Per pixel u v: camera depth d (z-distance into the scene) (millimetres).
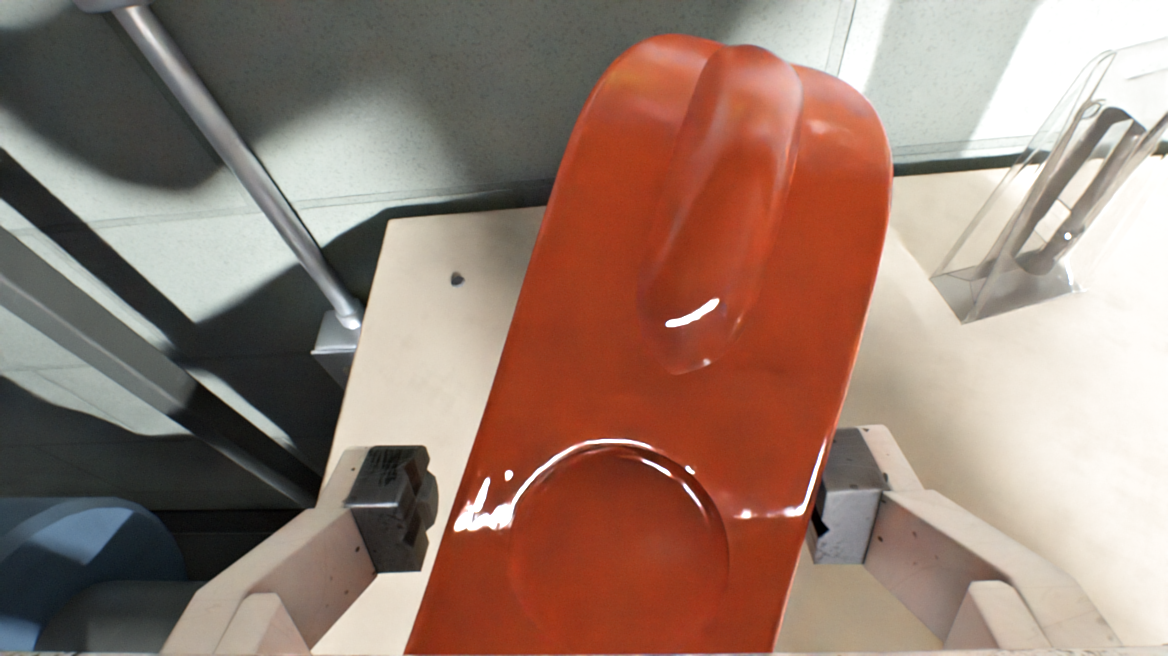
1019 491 281
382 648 284
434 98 380
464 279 403
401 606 293
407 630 287
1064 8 320
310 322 593
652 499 100
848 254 99
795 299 98
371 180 438
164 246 505
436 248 423
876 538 97
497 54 354
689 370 98
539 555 99
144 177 441
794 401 97
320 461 898
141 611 592
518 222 425
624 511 100
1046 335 322
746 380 97
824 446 96
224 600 87
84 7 311
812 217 100
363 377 371
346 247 500
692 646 95
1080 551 264
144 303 575
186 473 961
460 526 98
